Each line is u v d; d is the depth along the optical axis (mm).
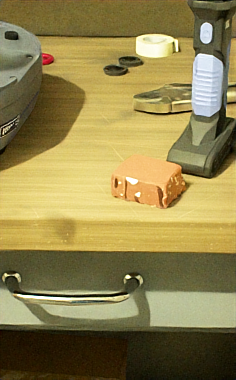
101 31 1427
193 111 969
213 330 1005
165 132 1066
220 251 882
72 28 1426
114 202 899
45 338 1442
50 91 1191
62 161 988
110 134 1059
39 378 1349
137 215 875
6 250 949
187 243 879
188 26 1422
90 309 979
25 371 1364
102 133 1061
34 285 967
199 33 925
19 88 955
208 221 869
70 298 921
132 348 1684
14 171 963
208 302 973
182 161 949
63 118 1104
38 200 902
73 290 969
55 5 1411
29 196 910
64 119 1101
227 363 1695
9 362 1385
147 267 956
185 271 957
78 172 963
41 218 871
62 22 1422
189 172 953
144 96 1133
